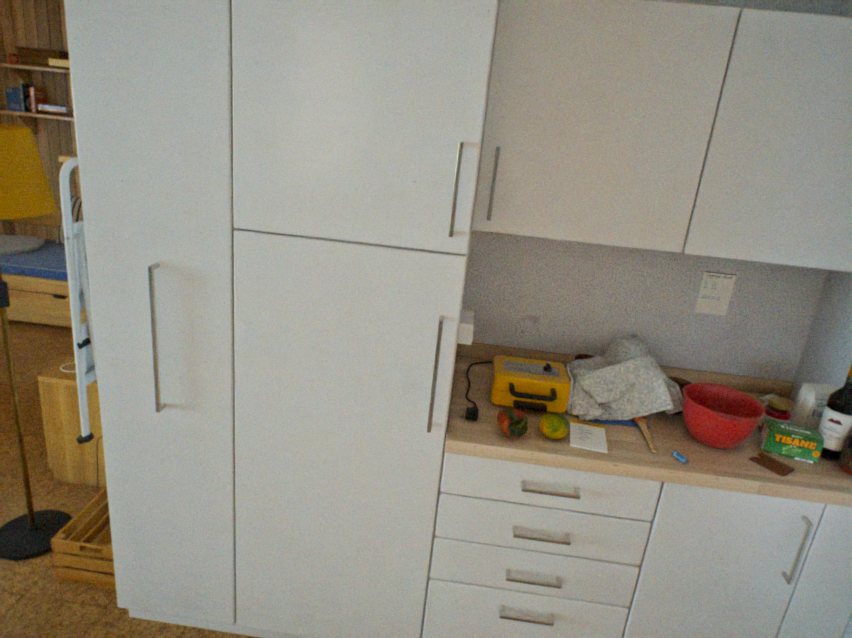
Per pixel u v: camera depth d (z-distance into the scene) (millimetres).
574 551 1641
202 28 1311
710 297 1967
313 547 1723
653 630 1698
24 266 4104
